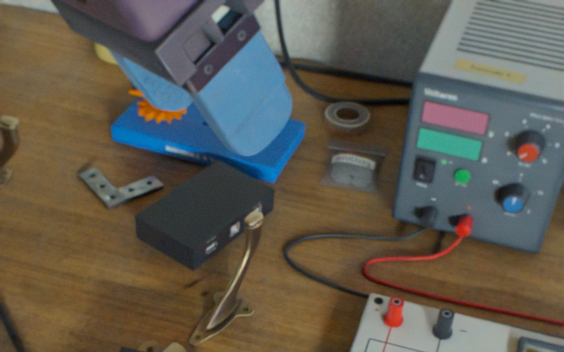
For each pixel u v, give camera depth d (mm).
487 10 793
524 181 743
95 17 365
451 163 755
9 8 1088
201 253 764
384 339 698
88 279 760
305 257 787
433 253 796
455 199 778
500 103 703
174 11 338
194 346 710
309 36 1004
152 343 708
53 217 816
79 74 988
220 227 771
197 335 717
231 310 735
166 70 350
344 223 821
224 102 380
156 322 727
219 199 798
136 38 352
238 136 397
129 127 884
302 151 898
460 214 787
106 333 717
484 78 714
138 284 758
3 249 784
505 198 743
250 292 755
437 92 715
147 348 706
